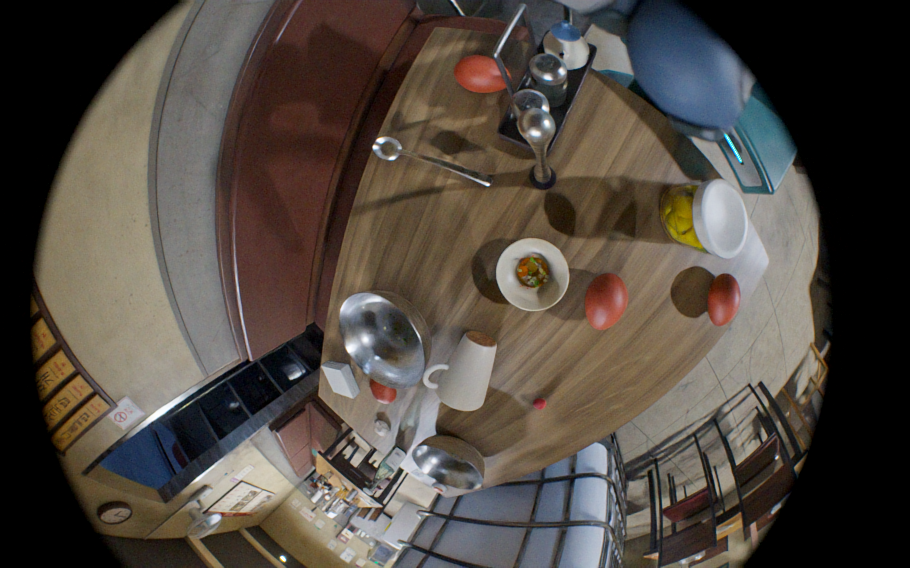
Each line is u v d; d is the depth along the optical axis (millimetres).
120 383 226
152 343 359
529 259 291
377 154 315
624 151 173
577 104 173
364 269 452
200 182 316
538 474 788
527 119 88
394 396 521
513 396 401
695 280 175
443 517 812
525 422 412
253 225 494
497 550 529
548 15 250
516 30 252
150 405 373
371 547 3814
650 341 243
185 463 843
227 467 1062
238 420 3385
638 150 161
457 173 296
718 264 142
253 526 2580
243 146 315
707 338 179
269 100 277
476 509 796
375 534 3870
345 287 501
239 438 1151
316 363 2316
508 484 810
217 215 399
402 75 450
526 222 282
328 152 542
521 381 381
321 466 1752
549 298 291
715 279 141
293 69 252
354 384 635
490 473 536
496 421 446
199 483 757
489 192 288
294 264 745
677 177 142
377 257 424
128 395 262
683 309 198
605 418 321
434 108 262
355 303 429
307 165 518
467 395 345
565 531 447
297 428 1747
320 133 468
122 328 229
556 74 119
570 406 350
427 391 506
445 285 380
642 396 271
